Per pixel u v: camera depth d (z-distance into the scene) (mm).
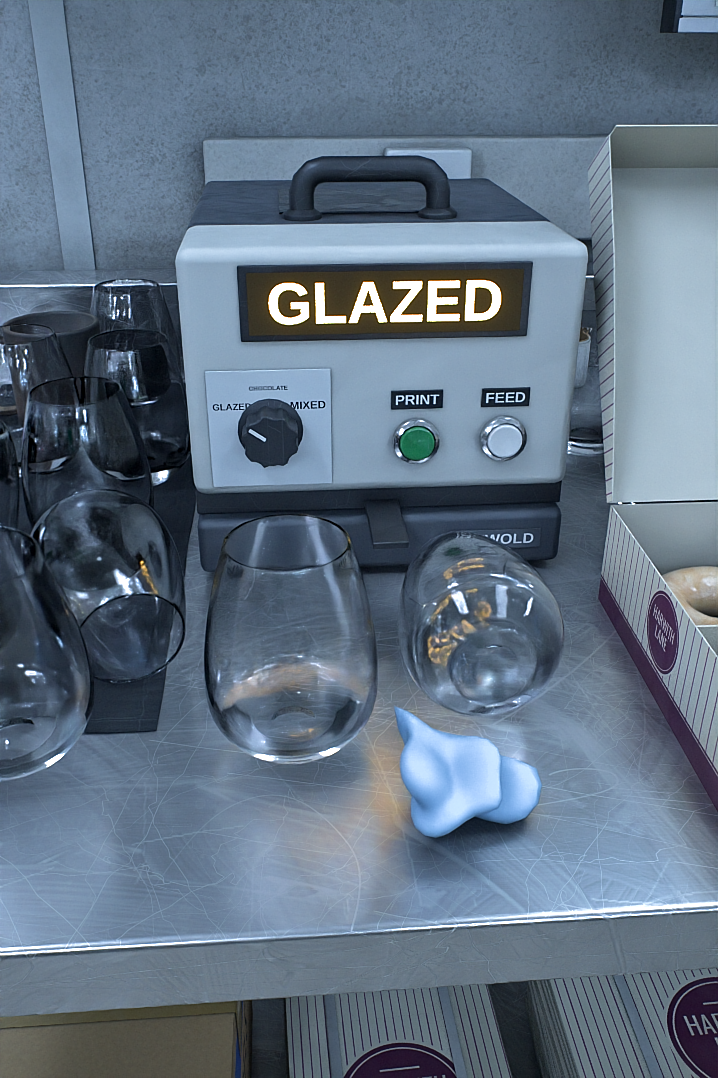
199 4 938
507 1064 965
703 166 621
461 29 966
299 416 597
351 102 989
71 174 997
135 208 1019
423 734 448
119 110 975
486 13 962
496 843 441
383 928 401
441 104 996
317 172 628
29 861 431
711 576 594
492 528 647
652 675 538
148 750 498
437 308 574
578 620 609
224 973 404
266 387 589
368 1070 959
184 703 533
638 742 504
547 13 966
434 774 425
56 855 435
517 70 987
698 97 1013
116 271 1032
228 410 593
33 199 1007
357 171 630
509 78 990
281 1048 1073
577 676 556
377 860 432
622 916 408
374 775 482
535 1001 1061
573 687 547
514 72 988
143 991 405
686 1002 940
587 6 966
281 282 560
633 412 607
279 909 408
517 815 442
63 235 1023
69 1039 817
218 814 457
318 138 971
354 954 405
